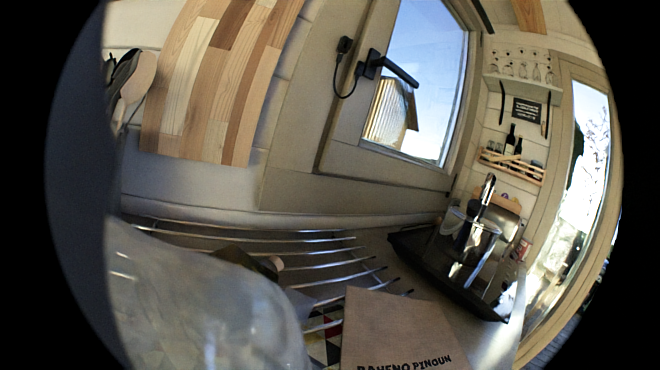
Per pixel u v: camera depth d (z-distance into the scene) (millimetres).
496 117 848
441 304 278
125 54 126
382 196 550
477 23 621
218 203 336
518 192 703
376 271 342
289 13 259
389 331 198
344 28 330
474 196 909
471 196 926
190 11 169
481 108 863
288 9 255
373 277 333
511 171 679
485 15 520
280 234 409
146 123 199
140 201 237
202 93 241
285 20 262
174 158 265
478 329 192
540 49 475
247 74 269
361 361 145
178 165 273
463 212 392
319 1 296
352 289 255
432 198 739
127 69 87
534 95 569
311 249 390
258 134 340
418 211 705
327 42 325
